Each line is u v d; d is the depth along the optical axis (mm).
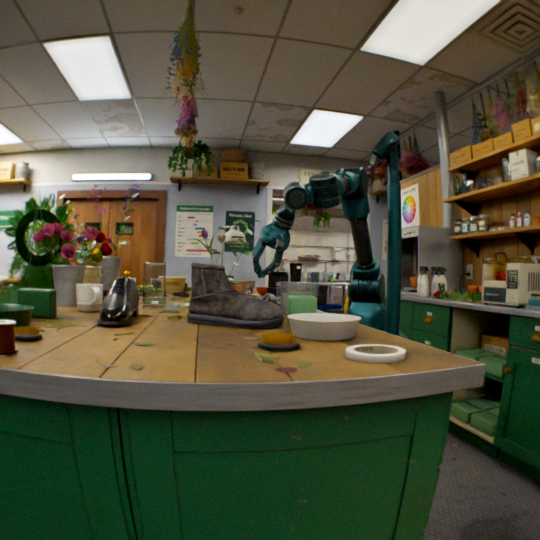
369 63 2773
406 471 581
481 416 1969
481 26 1955
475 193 2495
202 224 5205
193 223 5183
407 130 4210
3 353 493
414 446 579
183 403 474
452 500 1404
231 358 629
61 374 448
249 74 3079
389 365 592
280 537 540
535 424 1449
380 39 2379
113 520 486
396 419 572
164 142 4916
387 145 1314
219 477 524
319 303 7856
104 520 483
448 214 3071
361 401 518
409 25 2140
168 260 5119
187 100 2460
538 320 1526
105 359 557
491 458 1750
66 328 803
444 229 2984
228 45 2584
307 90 3379
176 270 5138
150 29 2276
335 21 2222
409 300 2792
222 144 5072
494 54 2275
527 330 1601
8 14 1690
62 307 1215
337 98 3520
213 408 481
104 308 895
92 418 487
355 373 541
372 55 2639
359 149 5106
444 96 3091
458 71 2667
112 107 3623
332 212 10150
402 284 3542
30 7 1700
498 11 1735
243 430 527
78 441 481
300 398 502
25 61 2370
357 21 2195
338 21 2218
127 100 3488
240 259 5298
